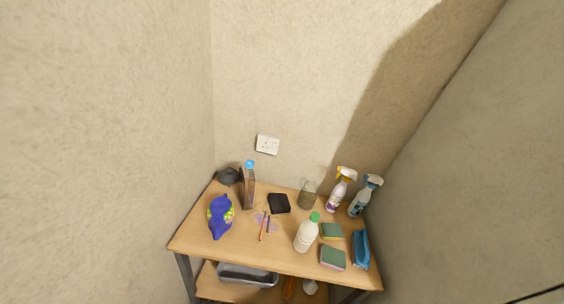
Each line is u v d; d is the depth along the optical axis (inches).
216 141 32.49
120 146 14.01
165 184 20.93
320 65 23.94
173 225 25.00
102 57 11.30
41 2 8.27
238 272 39.72
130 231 17.20
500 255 14.33
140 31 13.40
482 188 16.67
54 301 11.90
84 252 13.15
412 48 21.99
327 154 32.06
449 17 20.06
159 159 18.87
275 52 23.51
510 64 16.79
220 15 21.73
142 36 13.65
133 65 13.49
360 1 19.92
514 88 16.04
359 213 33.30
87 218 12.77
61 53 9.36
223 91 27.09
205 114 26.60
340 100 26.37
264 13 21.26
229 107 28.49
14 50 7.83
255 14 21.39
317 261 25.78
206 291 35.86
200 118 25.41
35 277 10.54
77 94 10.46
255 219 29.03
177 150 21.71
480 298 14.93
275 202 31.37
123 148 14.31
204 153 29.44
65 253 11.87
